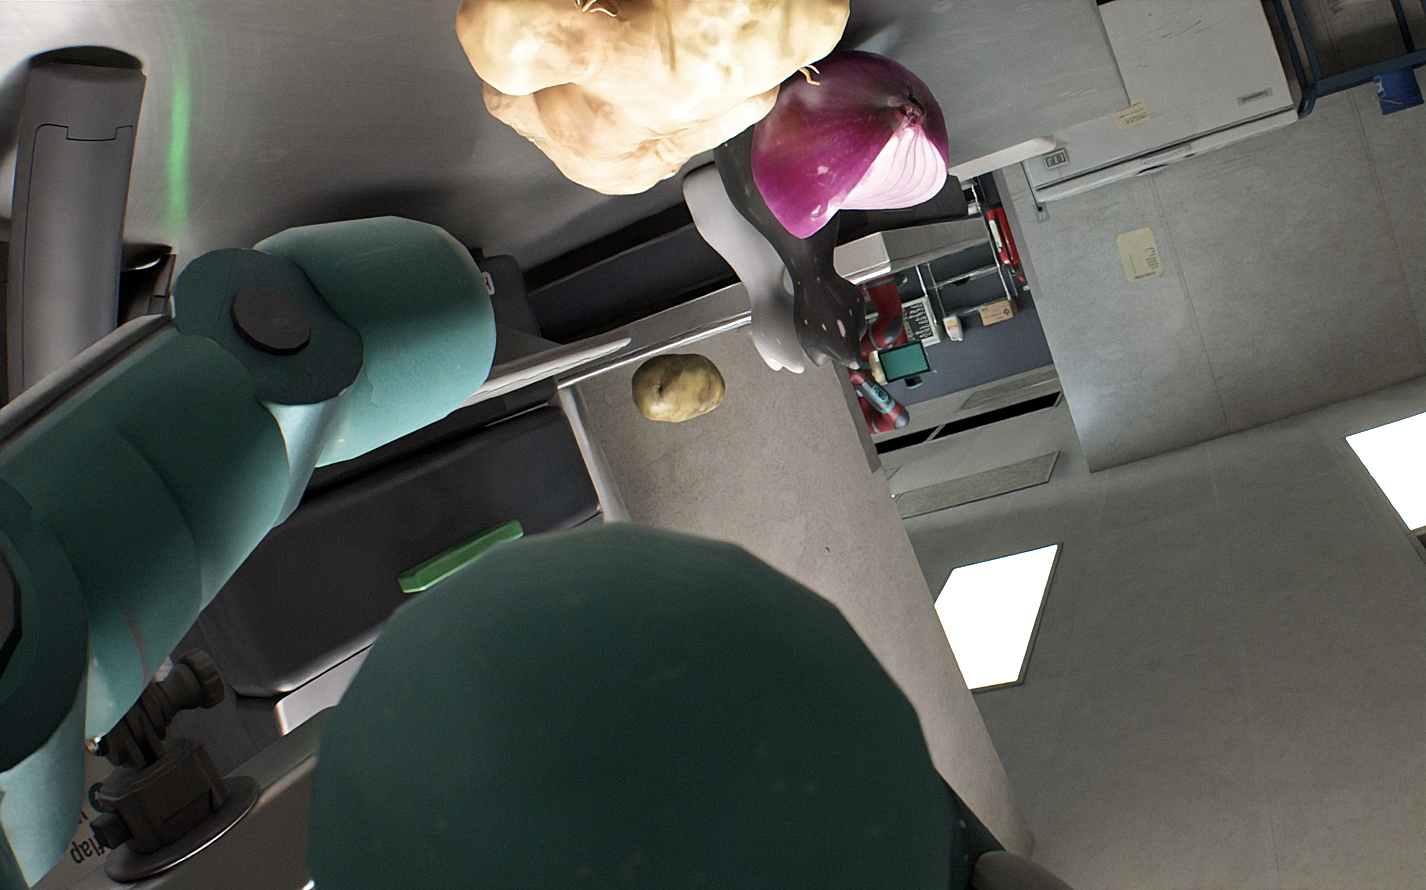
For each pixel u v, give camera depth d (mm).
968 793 1636
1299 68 4270
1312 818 1668
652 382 613
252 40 106
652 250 456
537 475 343
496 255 360
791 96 252
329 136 161
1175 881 1612
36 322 76
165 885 82
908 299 9215
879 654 1491
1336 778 1771
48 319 78
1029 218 4662
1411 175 4355
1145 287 4636
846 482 1598
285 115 138
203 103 113
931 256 523
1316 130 4389
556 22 128
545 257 455
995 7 290
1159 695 2393
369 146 179
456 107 185
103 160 83
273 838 114
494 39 122
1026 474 5206
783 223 269
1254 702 2198
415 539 270
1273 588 2813
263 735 199
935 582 3888
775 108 253
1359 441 3869
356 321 54
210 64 104
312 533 226
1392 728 1871
